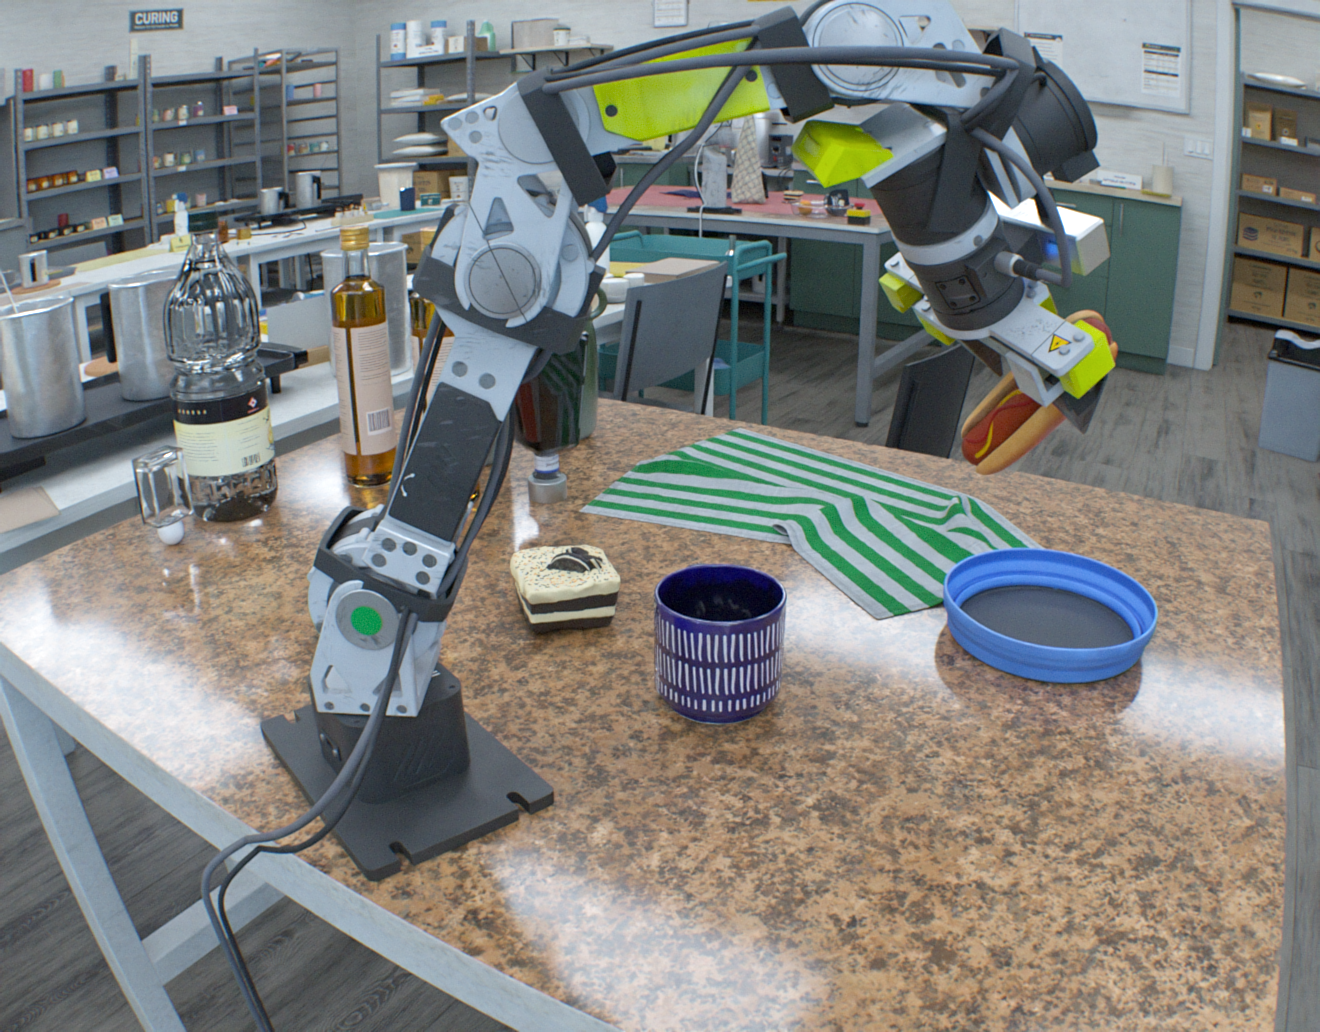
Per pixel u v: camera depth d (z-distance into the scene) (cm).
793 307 527.5
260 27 614.9
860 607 81.2
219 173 618.4
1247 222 596.0
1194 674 69.4
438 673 58.8
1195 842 51.5
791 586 84.8
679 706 65.3
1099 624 76.7
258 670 70.2
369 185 736.2
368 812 54.5
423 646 53.7
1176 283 473.1
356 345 99.2
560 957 45.8
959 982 43.5
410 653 52.7
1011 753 61.6
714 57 33.9
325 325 158.8
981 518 98.4
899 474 110.4
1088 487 107.1
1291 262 616.5
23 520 95.2
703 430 124.5
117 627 75.0
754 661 63.6
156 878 140.8
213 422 91.4
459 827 53.8
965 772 60.0
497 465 56.2
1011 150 41.0
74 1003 111.7
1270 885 46.9
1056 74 43.5
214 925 49.7
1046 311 49.0
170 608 78.6
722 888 50.9
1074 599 81.2
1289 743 174.5
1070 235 48.6
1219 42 414.5
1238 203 624.7
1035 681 69.8
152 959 99.2
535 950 46.2
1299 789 160.0
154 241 538.8
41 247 468.1
